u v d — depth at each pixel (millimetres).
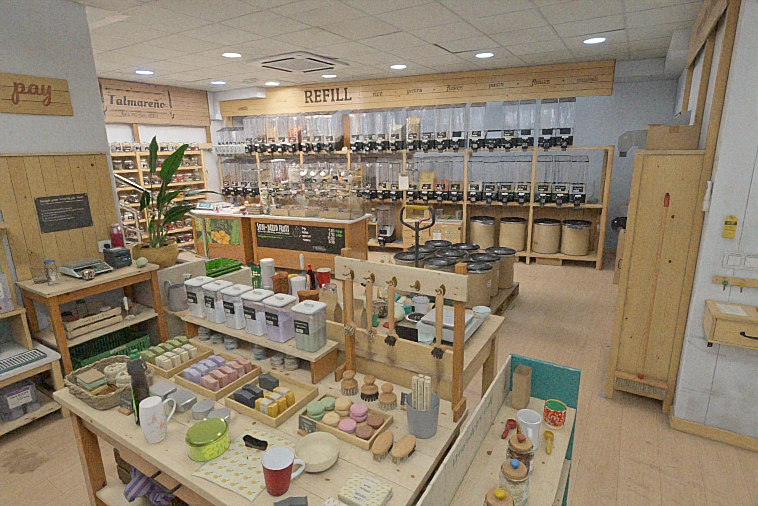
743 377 2320
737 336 2104
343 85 6781
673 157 2405
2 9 2685
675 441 2449
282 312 1885
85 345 3250
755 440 2344
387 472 1238
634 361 2746
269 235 5889
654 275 2536
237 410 1540
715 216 2233
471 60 5335
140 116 6544
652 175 2476
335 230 5419
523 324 4086
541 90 5776
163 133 7010
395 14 3430
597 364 3320
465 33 4049
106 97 6103
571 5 3292
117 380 1671
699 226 2399
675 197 2440
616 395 2907
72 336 2876
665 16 3626
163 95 6819
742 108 2085
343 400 1505
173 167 3540
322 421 1463
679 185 2418
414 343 1637
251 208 5859
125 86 6309
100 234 3313
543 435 1597
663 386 2621
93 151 3221
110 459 2393
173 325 3614
